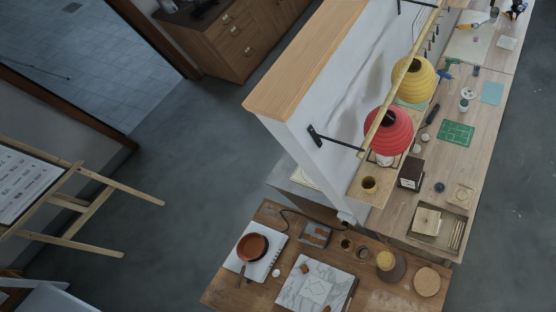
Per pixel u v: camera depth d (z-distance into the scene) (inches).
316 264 67.71
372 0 42.04
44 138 93.71
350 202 58.24
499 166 113.15
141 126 124.73
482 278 94.52
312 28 36.28
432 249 68.86
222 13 112.05
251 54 131.56
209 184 111.59
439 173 78.01
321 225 70.98
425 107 63.17
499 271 95.42
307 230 72.11
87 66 141.86
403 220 72.21
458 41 101.32
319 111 37.50
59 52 146.74
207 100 130.77
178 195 109.69
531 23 151.18
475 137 83.08
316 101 36.17
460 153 80.74
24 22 158.07
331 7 38.12
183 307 92.01
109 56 144.82
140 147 119.83
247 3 121.91
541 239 99.98
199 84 135.28
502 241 99.88
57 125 95.67
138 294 93.98
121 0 101.14
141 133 123.05
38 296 85.77
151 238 102.32
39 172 78.53
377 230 71.16
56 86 136.15
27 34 153.48
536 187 108.86
